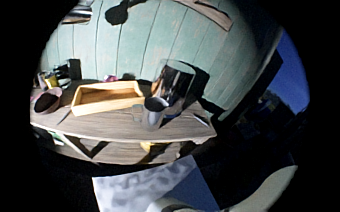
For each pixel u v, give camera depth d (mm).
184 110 485
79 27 181
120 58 389
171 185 272
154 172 293
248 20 272
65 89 283
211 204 228
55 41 140
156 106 341
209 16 279
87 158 418
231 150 1490
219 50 452
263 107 2931
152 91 371
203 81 616
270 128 3828
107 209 131
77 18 91
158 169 307
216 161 1229
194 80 597
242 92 808
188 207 135
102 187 181
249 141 1914
